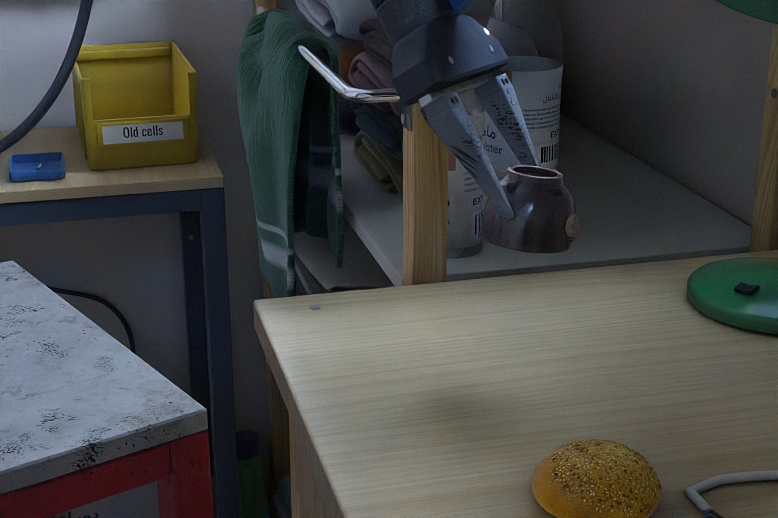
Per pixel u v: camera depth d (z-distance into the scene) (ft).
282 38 4.360
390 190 4.629
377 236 4.196
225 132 6.547
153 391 2.761
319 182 4.660
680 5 4.675
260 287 6.892
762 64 4.161
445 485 2.547
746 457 2.656
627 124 5.209
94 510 5.922
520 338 3.242
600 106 5.458
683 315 3.387
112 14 6.198
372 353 3.153
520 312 3.406
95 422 2.623
